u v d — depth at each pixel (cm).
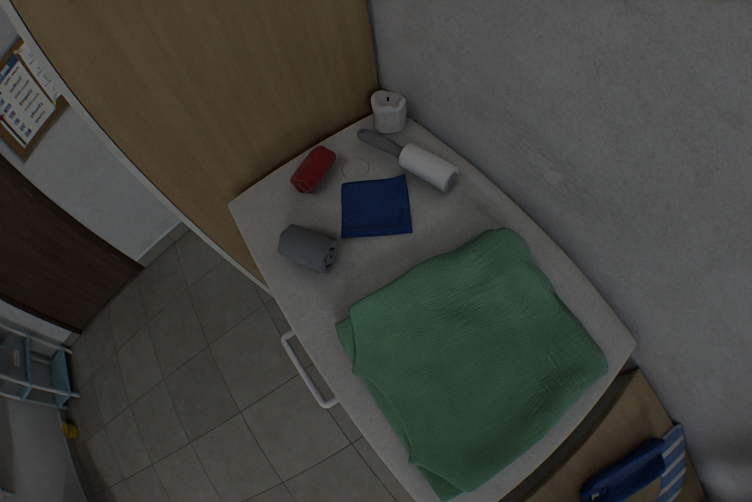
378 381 38.8
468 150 54.1
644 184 24.4
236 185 61.1
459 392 36.5
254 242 52.0
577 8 17.7
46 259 100.4
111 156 103.1
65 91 21.5
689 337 24.3
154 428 119.5
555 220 43.9
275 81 47.8
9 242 71.8
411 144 50.8
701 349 22.1
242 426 118.9
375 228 48.8
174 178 48.9
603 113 24.5
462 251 41.4
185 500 100.7
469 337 38.9
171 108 38.4
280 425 118.2
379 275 46.4
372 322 40.7
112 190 115.5
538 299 38.4
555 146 35.0
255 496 103.0
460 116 49.3
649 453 25.6
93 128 29.8
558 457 37.4
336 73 54.2
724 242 15.3
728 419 15.4
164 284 157.9
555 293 40.3
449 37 37.3
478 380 36.4
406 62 50.7
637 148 22.8
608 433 33.0
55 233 98.6
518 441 30.3
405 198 51.4
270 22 37.4
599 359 31.0
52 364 129.7
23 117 49.1
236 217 55.2
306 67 49.2
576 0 17.0
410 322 40.9
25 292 94.3
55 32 13.3
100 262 136.1
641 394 34.1
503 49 31.0
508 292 39.0
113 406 125.7
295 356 51.3
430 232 48.5
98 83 25.4
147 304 153.6
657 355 32.3
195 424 120.2
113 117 31.4
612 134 25.1
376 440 36.1
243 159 57.2
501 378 35.8
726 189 13.0
